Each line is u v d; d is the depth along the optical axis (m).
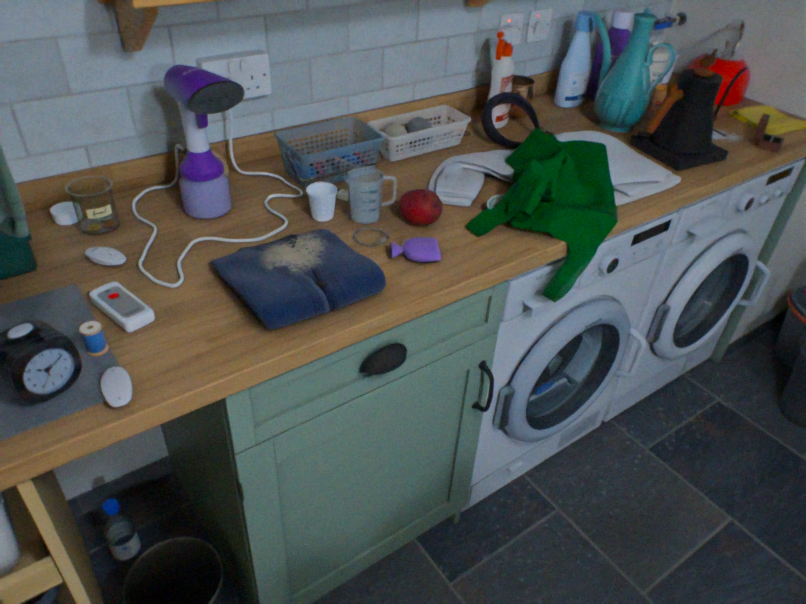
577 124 1.795
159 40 1.264
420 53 1.646
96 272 1.134
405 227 1.312
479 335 1.335
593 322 1.578
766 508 1.929
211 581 1.531
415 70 1.665
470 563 1.734
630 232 1.538
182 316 1.053
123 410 0.890
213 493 1.402
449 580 1.693
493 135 1.618
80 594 1.061
